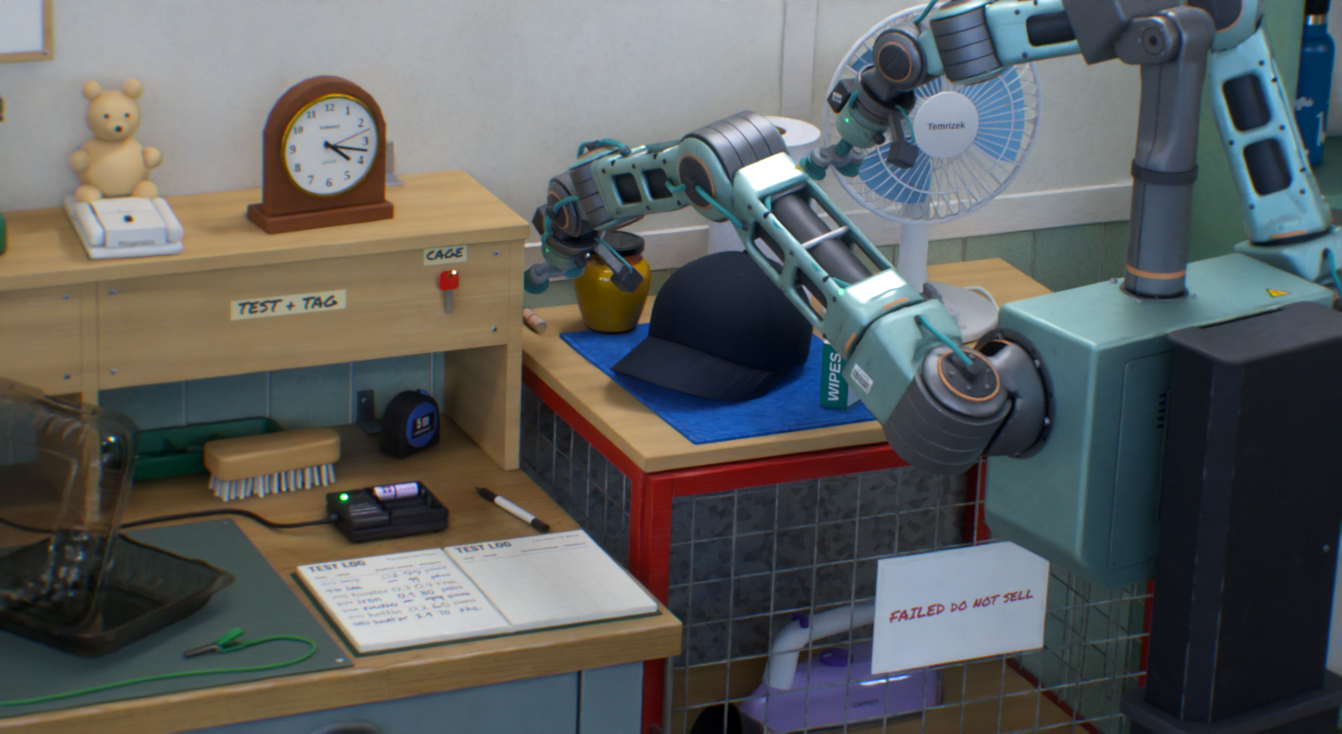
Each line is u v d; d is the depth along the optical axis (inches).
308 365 162.32
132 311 157.93
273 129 159.90
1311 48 183.81
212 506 162.90
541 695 153.61
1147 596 172.44
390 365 172.86
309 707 147.54
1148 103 145.40
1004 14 153.29
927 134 169.76
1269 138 152.62
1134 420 144.30
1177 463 143.07
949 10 153.83
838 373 163.66
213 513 162.00
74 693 144.34
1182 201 145.99
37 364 156.87
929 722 180.52
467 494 165.58
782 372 166.14
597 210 158.04
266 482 164.39
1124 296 147.33
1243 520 143.01
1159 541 144.67
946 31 153.83
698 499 160.13
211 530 160.13
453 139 170.61
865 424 163.13
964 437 142.48
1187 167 145.59
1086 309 145.66
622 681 154.91
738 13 174.80
